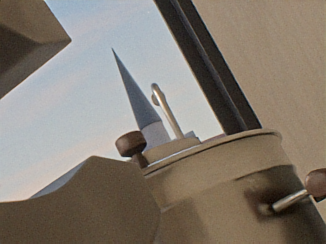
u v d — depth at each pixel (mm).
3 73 151
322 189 479
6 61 147
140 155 539
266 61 764
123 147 537
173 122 1035
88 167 133
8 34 138
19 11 148
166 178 509
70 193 120
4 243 100
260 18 695
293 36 609
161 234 500
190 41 1130
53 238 109
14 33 139
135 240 134
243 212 503
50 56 170
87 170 131
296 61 640
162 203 504
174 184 507
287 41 637
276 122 880
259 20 703
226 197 505
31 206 109
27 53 148
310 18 537
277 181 529
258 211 506
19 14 147
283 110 803
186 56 1125
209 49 1069
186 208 501
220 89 1106
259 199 511
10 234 102
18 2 151
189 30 1125
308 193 492
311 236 518
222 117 1090
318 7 507
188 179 508
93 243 118
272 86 798
